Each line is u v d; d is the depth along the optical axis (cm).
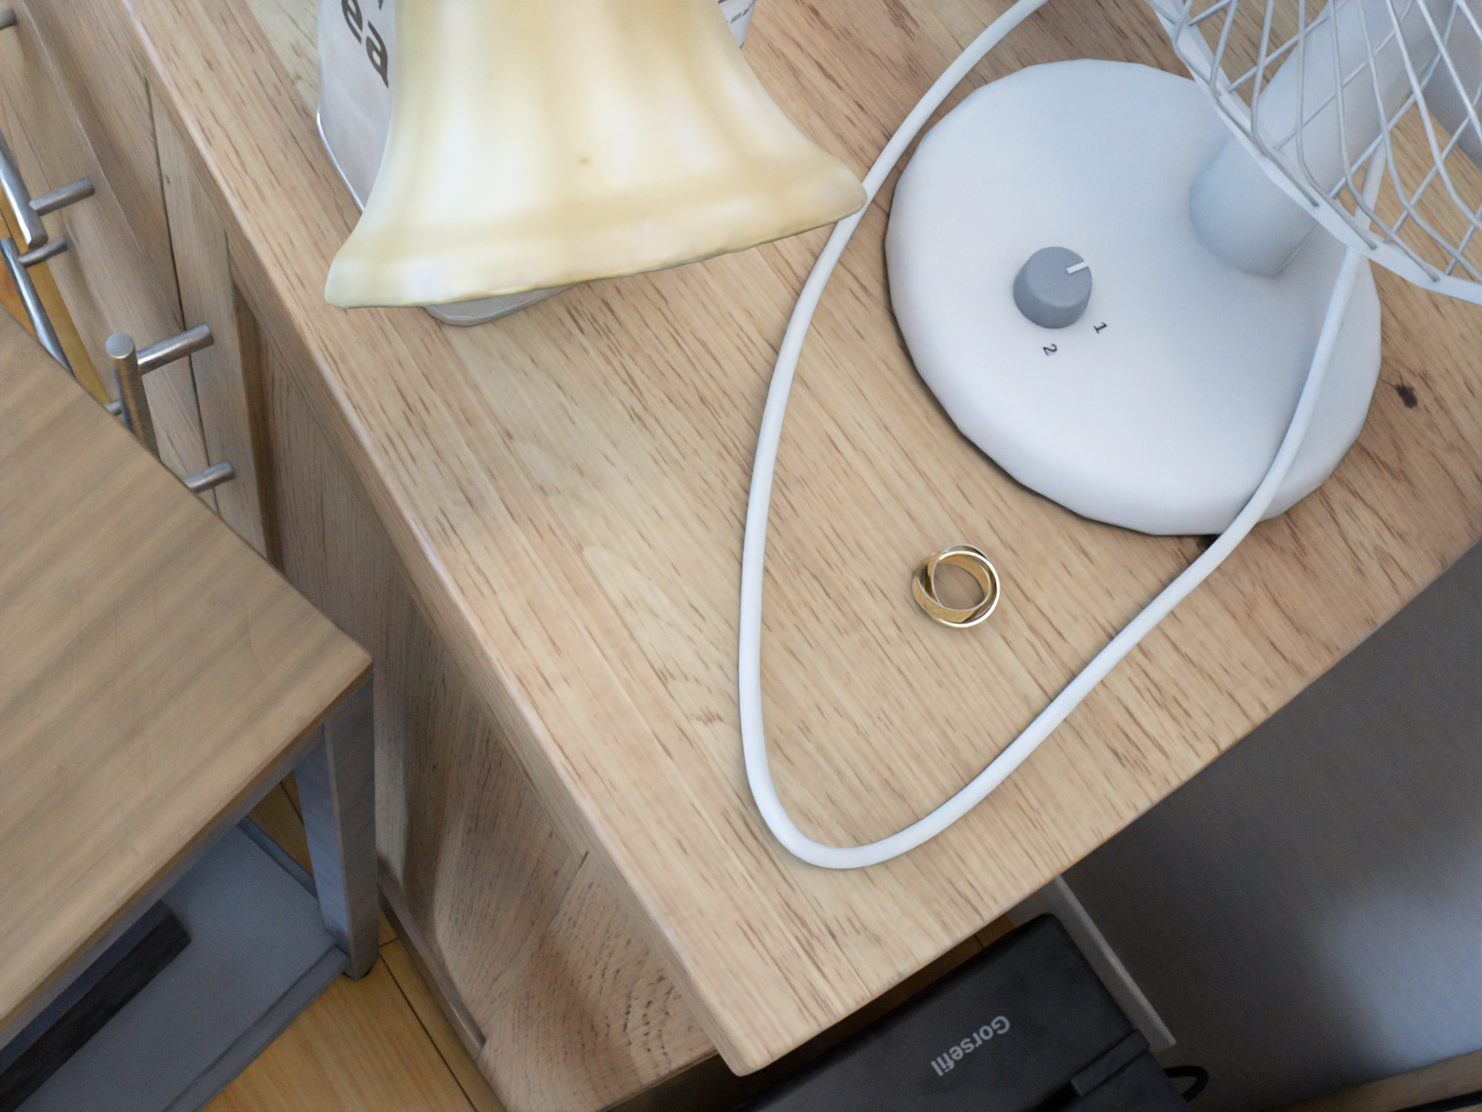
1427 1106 63.2
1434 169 37.4
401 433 46.0
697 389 48.1
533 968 64.1
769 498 45.2
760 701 42.6
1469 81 58.7
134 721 52.5
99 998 86.4
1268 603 46.5
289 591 55.9
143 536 56.1
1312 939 86.4
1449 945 75.3
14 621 53.6
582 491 45.8
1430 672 71.4
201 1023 92.9
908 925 40.1
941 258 48.9
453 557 44.2
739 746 42.4
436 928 92.0
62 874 49.1
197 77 51.7
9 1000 46.4
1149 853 99.4
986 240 49.2
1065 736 43.5
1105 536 47.1
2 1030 47.0
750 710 42.2
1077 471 46.0
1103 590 46.1
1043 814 42.2
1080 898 109.5
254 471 72.5
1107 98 53.0
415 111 24.3
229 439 75.2
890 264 50.2
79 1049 90.5
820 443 47.6
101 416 58.4
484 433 46.4
